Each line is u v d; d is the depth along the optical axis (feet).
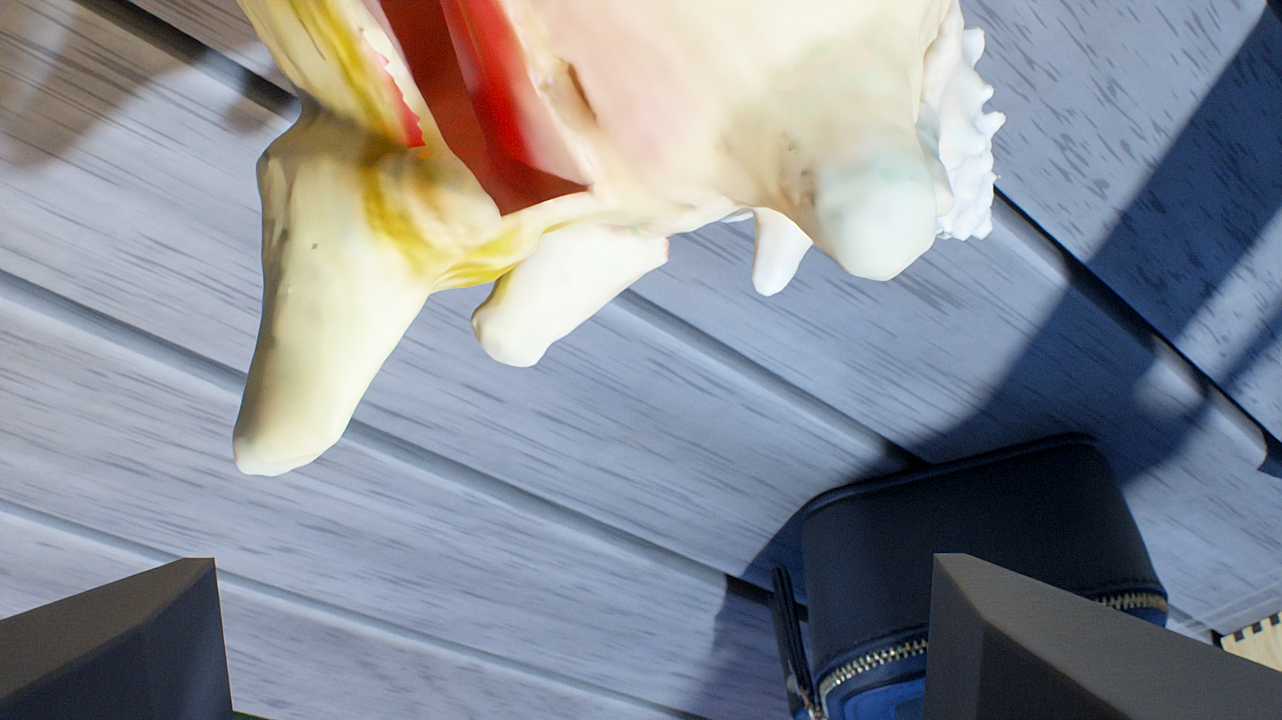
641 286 1.523
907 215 0.698
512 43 0.772
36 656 0.268
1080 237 1.574
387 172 0.727
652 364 1.641
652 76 0.749
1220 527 2.225
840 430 1.826
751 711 2.481
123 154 1.263
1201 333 1.768
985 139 0.870
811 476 1.895
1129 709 0.236
